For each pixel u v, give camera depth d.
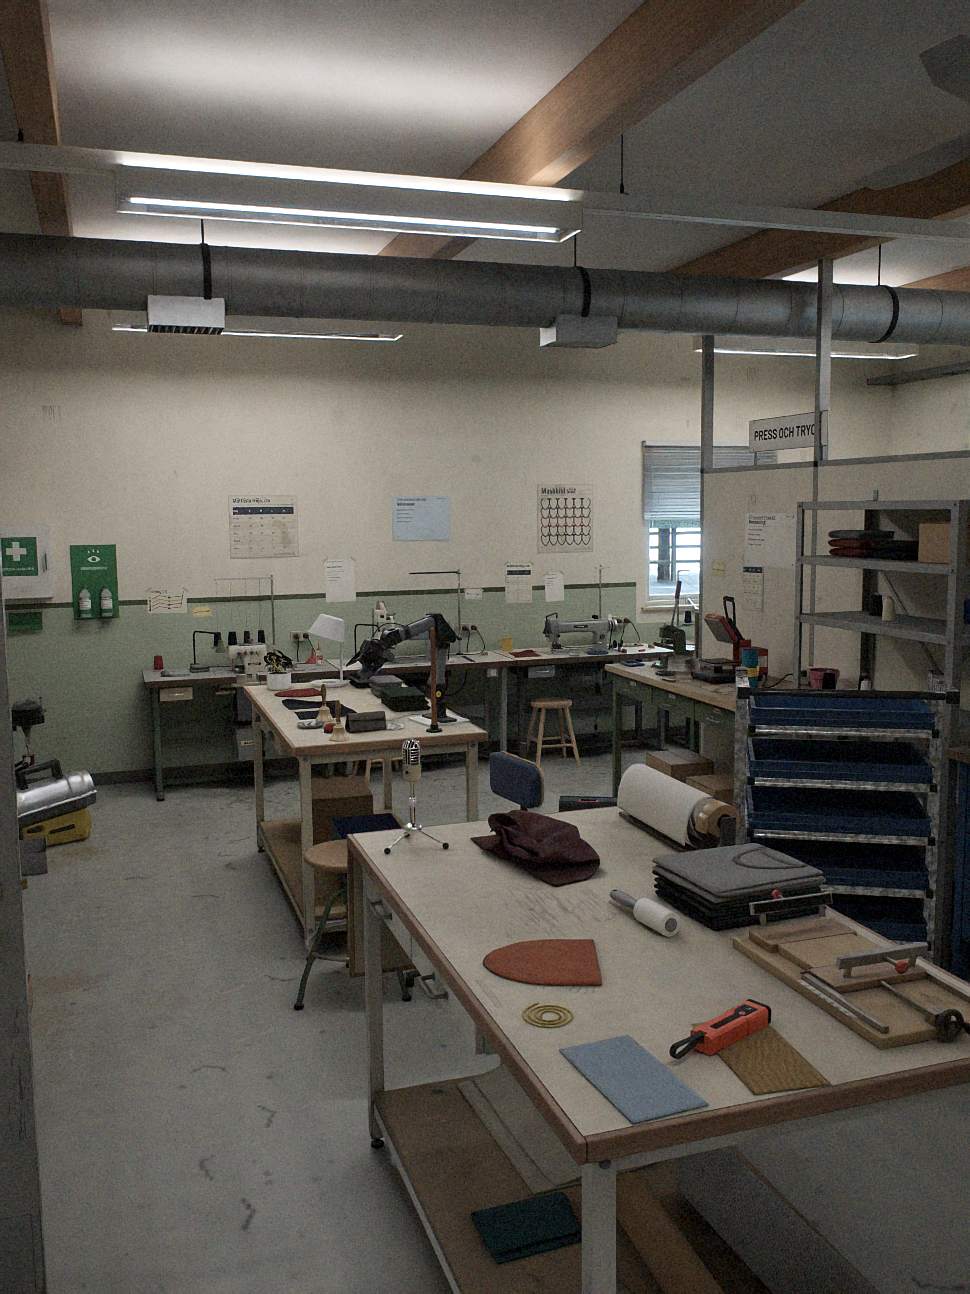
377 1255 2.690
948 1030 1.868
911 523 4.851
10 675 7.099
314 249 6.076
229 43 3.379
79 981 4.279
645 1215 2.417
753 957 2.186
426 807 6.702
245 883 5.378
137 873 5.545
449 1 3.115
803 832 3.834
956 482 4.583
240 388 7.354
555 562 8.199
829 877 3.844
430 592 7.920
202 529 7.376
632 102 3.245
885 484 5.000
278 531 7.530
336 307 4.795
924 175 3.111
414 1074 3.547
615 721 6.433
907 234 4.426
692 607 8.561
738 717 4.001
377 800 6.875
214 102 3.866
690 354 8.360
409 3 3.125
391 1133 2.939
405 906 2.514
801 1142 3.145
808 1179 2.973
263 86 3.725
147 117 4.006
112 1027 3.894
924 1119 3.255
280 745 4.863
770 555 5.881
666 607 8.490
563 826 2.904
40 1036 3.834
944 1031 1.846
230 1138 3.198
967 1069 1.786
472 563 7.996
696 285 5.285
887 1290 2.551
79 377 7.036
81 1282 2.608
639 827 3.104
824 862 4.100
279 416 7.454
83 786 6.062
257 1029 3.867
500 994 2.054
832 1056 1.810
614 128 3.467
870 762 4.079
